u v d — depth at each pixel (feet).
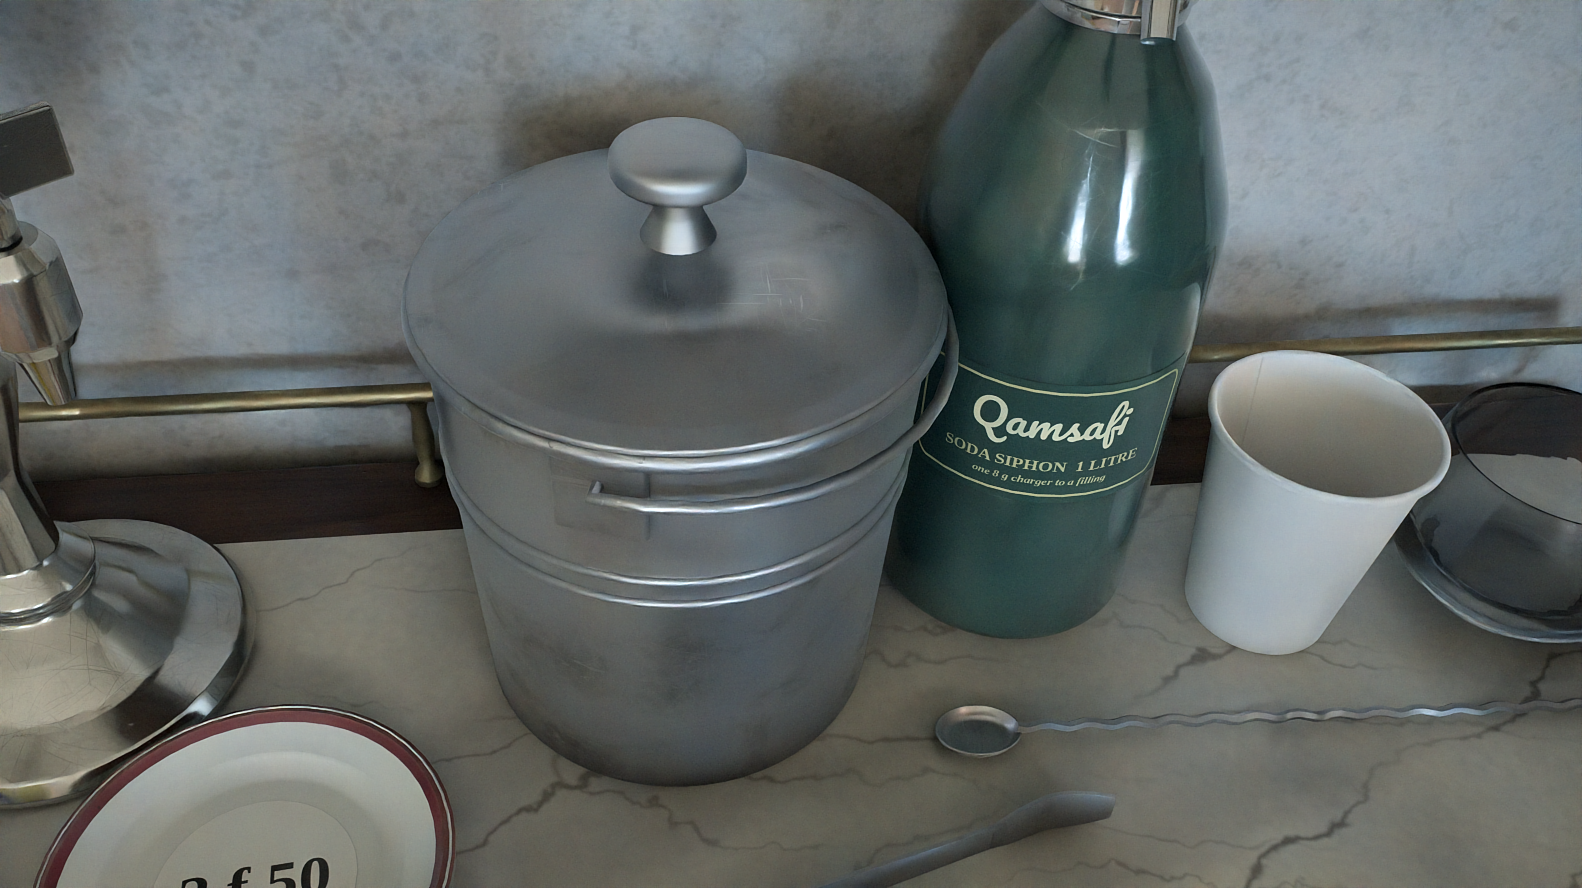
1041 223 1.281
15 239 0.845
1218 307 1.929
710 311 1.184
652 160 1.175
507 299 1.208
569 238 1.258
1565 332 1.921
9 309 0.849
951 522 1.546
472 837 1.422
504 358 1.168
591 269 1.221
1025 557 1.542
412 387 1.716
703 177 1.168
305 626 1.624
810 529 1.238
